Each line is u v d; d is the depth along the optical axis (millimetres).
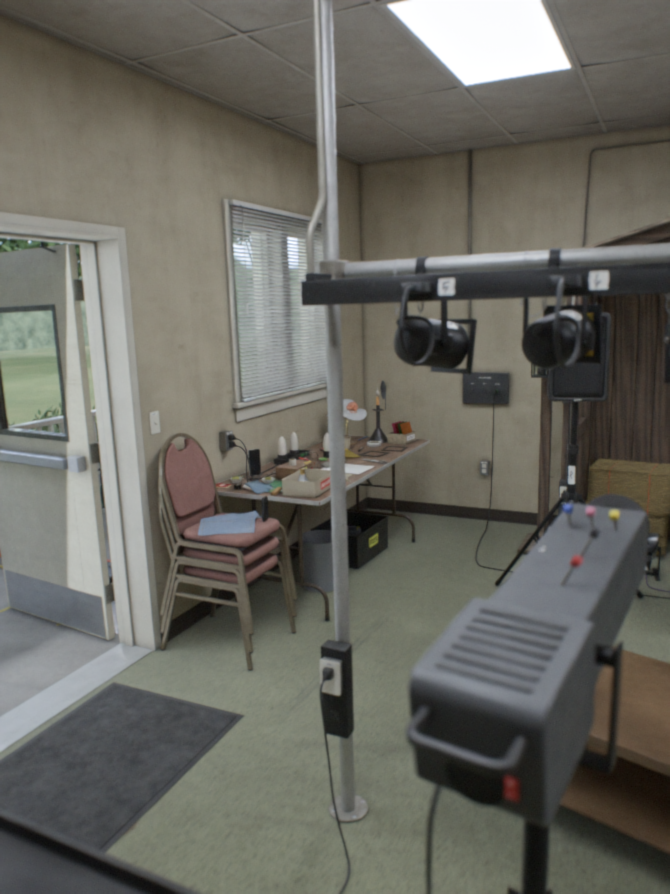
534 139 4952
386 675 3351
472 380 5502
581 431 4860
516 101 3997
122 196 3272
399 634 3771
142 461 3495
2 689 3325
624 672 2455
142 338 3457
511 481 5584
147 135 3397
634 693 2320
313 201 4966
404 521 5777
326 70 1947
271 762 2724
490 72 3501
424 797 2499
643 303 4848
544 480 4914
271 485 3965
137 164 3348
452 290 1789
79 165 3026
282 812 2446
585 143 4873
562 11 2780
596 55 3294
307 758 2742
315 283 1954
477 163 5219
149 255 3465
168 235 3584
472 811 2419
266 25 2840
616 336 4967
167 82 3487
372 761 2711
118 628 3756
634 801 2208
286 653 3600
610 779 2316
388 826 2362
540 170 5037
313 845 2288
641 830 2083
